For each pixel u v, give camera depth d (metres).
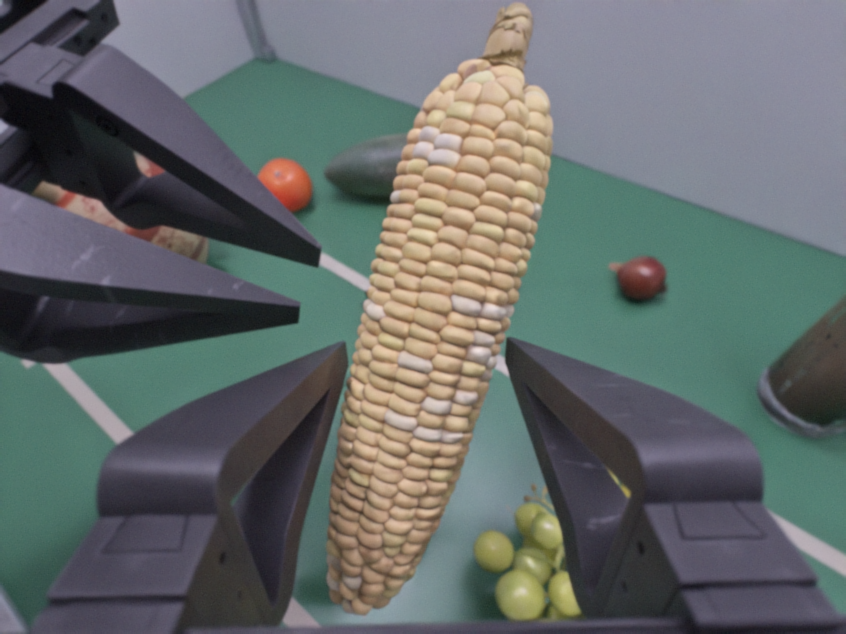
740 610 0.058
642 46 0.442
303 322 0.451
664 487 0.070
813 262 0.461
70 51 0.136
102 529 0.069
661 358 0.407
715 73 0.422
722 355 0.405
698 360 0.403
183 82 0.715
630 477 0.074
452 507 0.342
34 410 0.409
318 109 0.681
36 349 0.119
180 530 0.068
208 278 0.113
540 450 0.118
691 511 0.069
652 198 0.529
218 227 0.142
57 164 0.136
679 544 0.065
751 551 0.064
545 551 0.294
